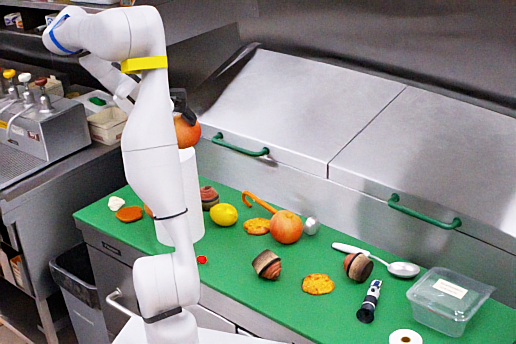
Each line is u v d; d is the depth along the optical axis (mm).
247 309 1686
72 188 2487
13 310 3059
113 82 1451
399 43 1890
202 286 1779
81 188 2513
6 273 2675
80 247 2562
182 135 1556
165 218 1195
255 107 2017
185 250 1209
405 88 1881
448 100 1789
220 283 1735
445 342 1479
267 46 2279
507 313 1521
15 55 3518
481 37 1675
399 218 1683
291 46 2203
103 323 2443
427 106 1798
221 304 1787
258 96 2049
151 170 1164
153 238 1925
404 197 1637
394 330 1530
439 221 1549
